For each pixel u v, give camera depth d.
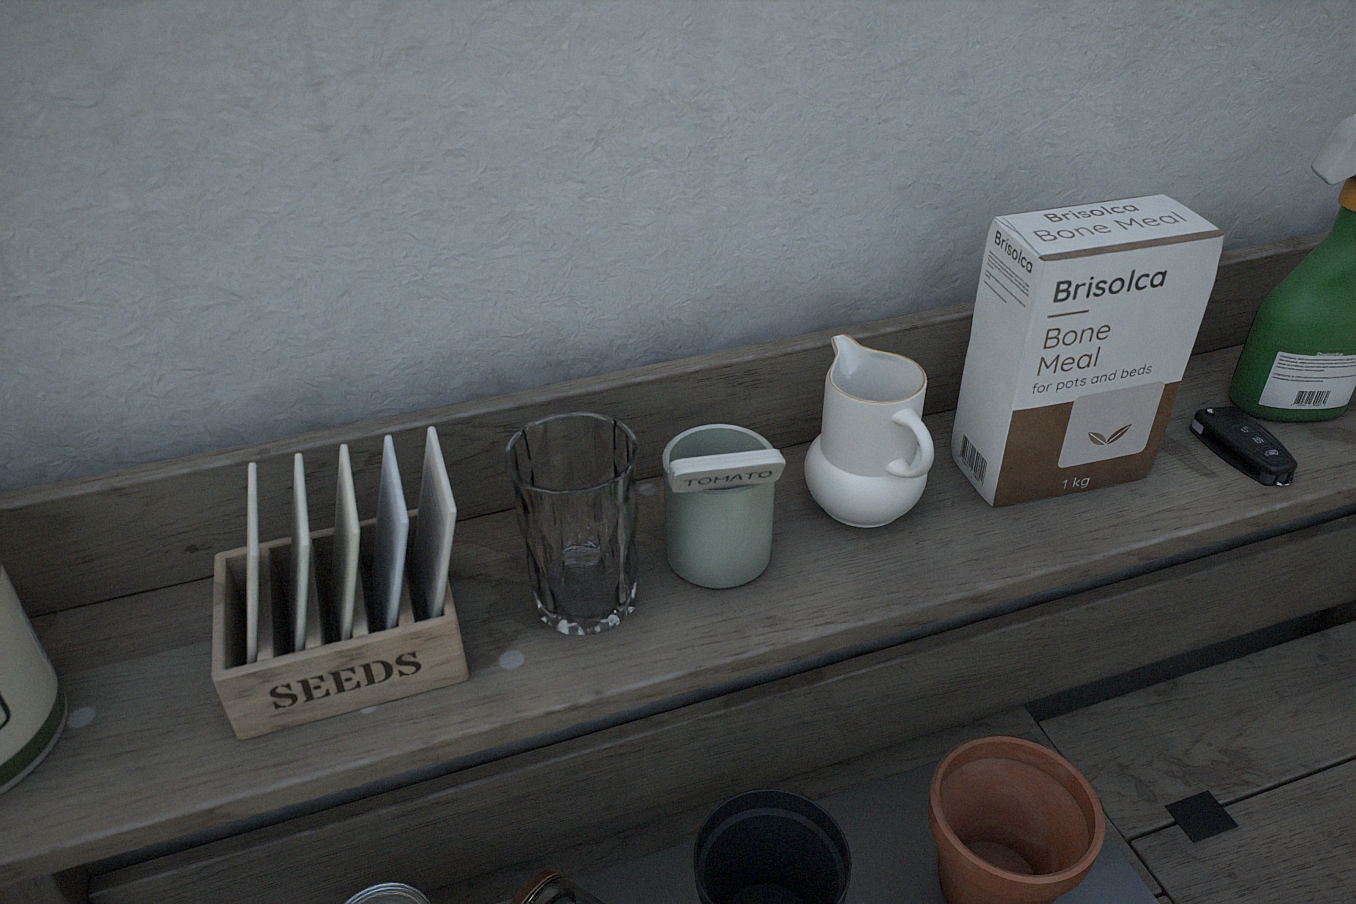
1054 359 0.634
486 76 0.576
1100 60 0.703
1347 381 0.751
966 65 0.671
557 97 0.595
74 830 0.515
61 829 0.516
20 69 0.501
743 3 0.600
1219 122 0.769
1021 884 0.790
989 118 0.700
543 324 0.677
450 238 0.622
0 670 0.510
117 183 0.544
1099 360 0.644
